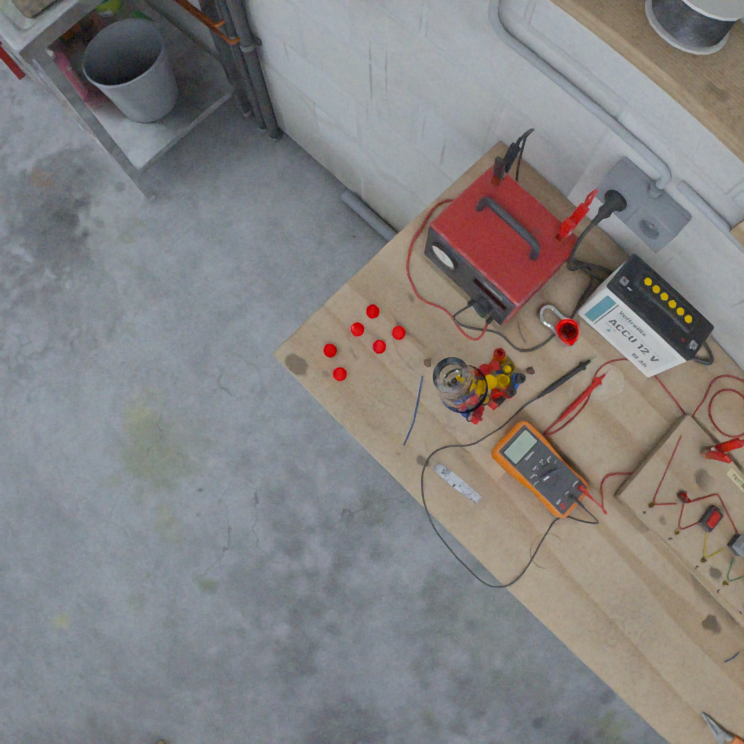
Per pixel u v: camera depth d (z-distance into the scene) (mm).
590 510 997
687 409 1023
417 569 1850
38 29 1167
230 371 1952
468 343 1044
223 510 1881
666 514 962
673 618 964
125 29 1697
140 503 1884
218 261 2013
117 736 1758
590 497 951
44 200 2060
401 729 1767
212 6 1530
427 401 1028
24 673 1789
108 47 1721
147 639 1813
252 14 1481
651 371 1001
